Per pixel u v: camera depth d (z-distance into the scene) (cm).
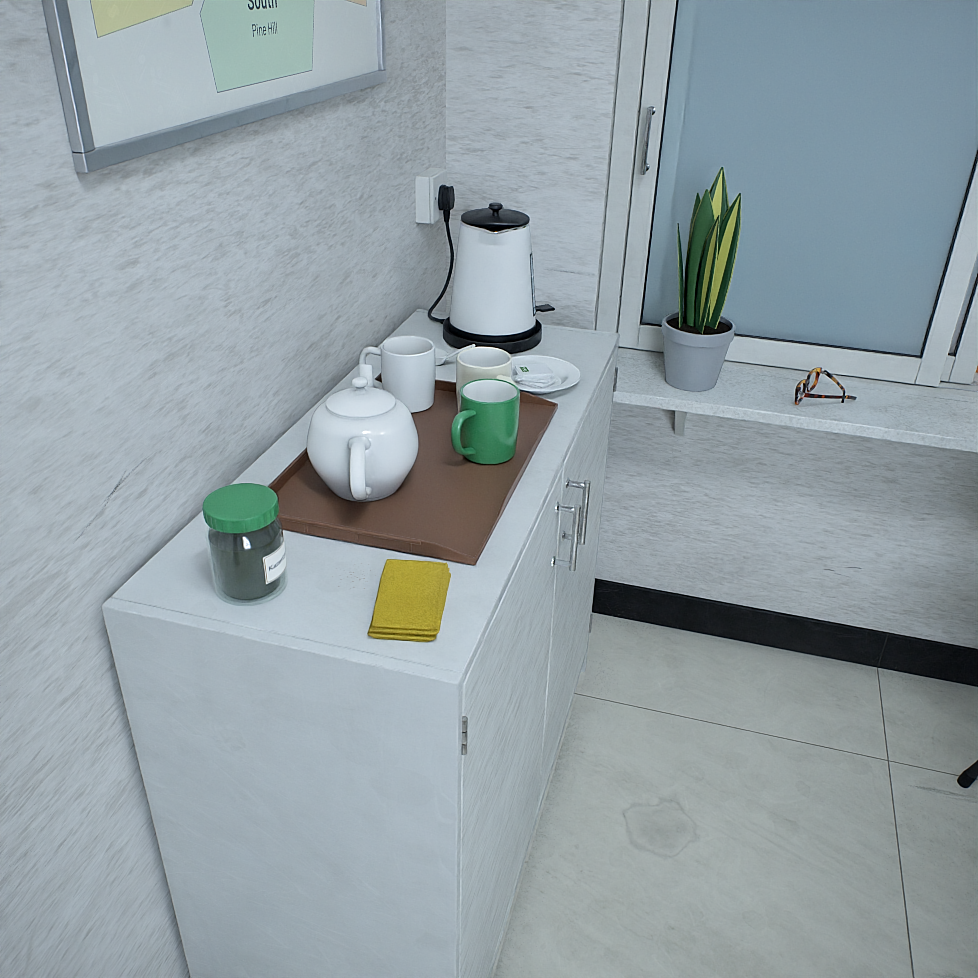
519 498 118.6
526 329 161.6
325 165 134.9
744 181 177.6
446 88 179.3
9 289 80.3
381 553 107.1
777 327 189.5
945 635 207.3
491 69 175.3
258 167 117.0
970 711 203.4
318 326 141.4
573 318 195.1
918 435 168.7
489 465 124.7
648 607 224.7
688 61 170.2
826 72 165.0
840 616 212.5
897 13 157.8
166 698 102.0
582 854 168.7
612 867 166.5
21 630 88.7
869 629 211.5
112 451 97.7
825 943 154.7
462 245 155.9
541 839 171.3
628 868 166.4
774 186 176.6
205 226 107.7
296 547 107.7
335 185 139.2
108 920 111.5
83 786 102.3
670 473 206.6
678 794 181.3
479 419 120.9
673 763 188.2
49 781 96.4
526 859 167.5
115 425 97.5
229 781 106.3
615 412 203.1
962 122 162.9
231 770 105.2
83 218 87.8
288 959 121.8
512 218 154.0
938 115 163.4
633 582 223.8
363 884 108.9
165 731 105.0
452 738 92.4
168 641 97.3
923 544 198.1
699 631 224.0
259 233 119.8
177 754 106.5
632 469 208.8
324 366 145.9
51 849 98.6
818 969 150.7
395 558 106.3
